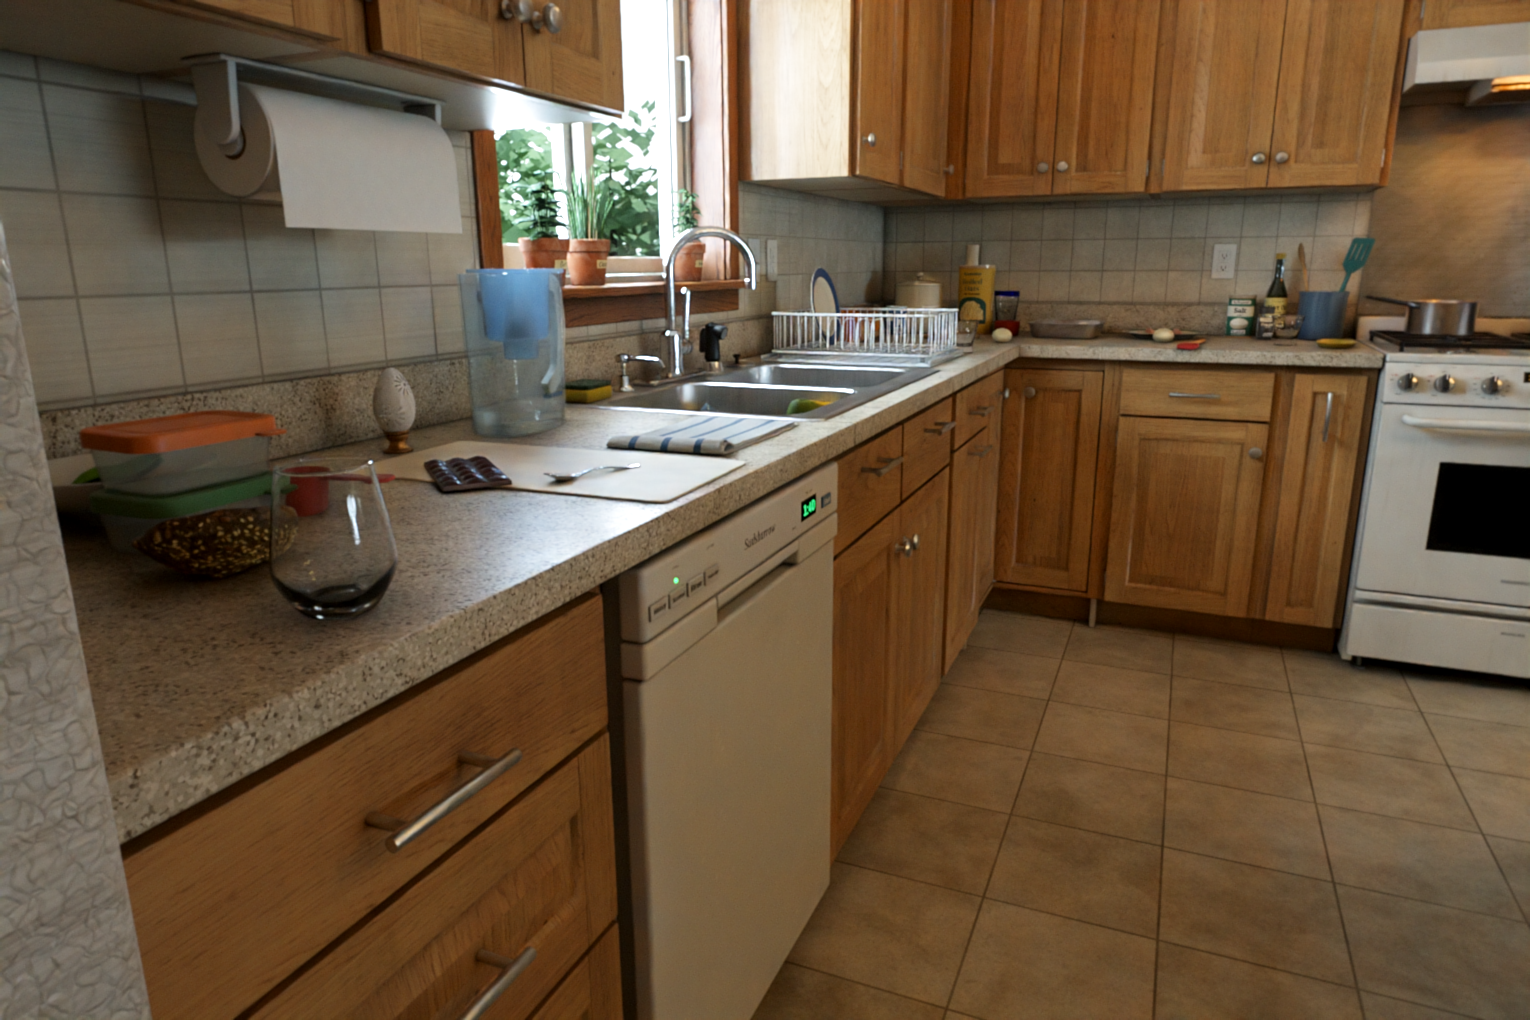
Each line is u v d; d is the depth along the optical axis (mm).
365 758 674
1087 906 1789
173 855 546
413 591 752
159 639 658
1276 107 2840
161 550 742
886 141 2577
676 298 2236
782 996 1574
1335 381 2693
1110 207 3363
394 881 711
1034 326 3224
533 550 858
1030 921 1749
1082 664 2866
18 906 279
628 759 1017
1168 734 2438
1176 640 3043
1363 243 2925
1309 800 2136
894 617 1989
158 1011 546
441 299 1541
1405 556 2654
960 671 2822
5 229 968
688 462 1220
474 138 1567
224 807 574
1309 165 2840
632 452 1304
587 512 989
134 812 492
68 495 893
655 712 1020
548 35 1228
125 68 1045
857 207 3379
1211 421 2842
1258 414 2788
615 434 1443
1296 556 2838
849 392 1916
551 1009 924
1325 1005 1548
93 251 1047
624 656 988
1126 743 2394
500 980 776
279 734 570
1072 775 2246
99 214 1049
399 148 1157
